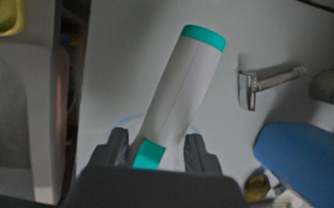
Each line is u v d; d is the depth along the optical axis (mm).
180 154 244
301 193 185
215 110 220
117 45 168
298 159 189
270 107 232
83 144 214
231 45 184
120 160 106
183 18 165
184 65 103
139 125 214
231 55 189
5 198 54
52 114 198
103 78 181
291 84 220
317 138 199
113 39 165
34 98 176
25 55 155
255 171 291
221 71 197
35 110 182
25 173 560
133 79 187
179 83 108
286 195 350
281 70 208
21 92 457
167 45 175
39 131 194
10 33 132
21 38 148
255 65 199
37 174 220
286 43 192
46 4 139
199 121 224
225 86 207
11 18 135
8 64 157
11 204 52
